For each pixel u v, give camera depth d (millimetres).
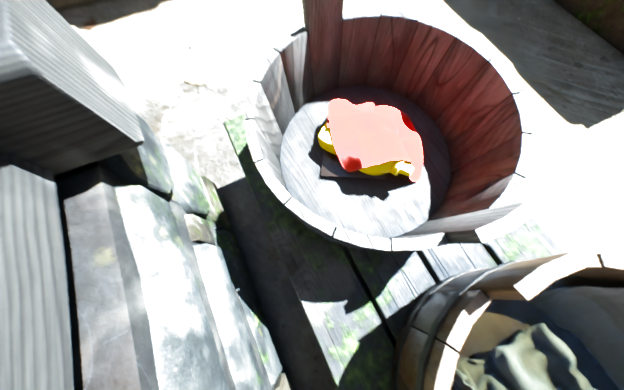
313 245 463
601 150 800
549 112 853
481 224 254
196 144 814
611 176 769
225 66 933
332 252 459
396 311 423
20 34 180
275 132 463
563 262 230
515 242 464
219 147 810
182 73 921
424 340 303
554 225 716
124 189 297
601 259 280
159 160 410
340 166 473
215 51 960
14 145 213
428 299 385
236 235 708
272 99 423
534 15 1015
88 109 212
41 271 198
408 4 1049
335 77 525
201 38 984
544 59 935
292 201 305
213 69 928
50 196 235
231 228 716
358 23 433
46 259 206
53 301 197
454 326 257
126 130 256
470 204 357
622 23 908
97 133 235
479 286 279
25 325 175
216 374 293
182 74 919
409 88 523
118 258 246
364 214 452
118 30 995
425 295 404
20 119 198
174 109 864
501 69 378
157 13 1031
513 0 1047
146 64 936
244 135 548
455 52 419
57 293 203
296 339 616
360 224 446
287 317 634
